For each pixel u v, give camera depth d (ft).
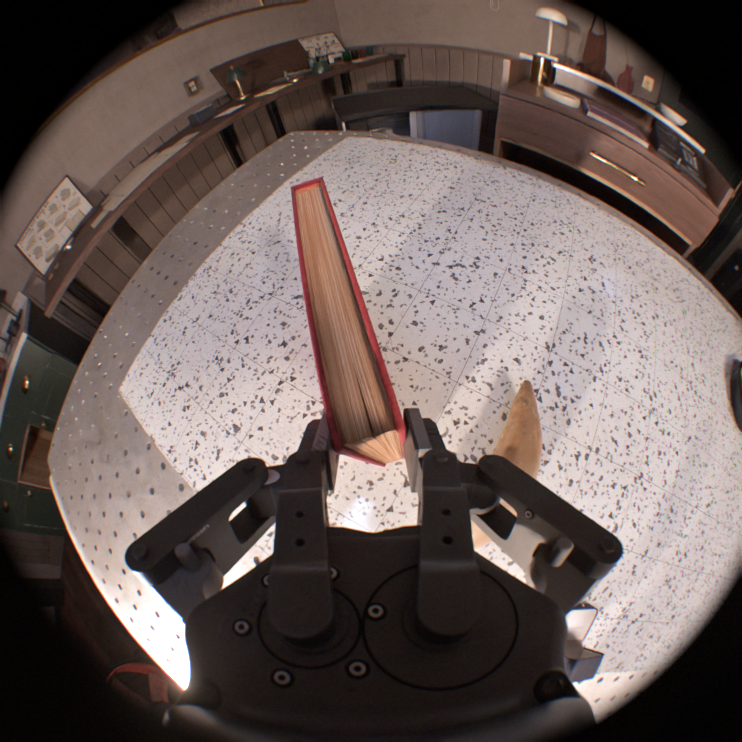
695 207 0.949
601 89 1.252
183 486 1.050
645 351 0.990
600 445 0.885
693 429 0.791
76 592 2.396
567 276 1.188
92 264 2.997
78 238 2.081
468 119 3.324
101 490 1.027
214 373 1.196
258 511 0.276
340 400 0.384
